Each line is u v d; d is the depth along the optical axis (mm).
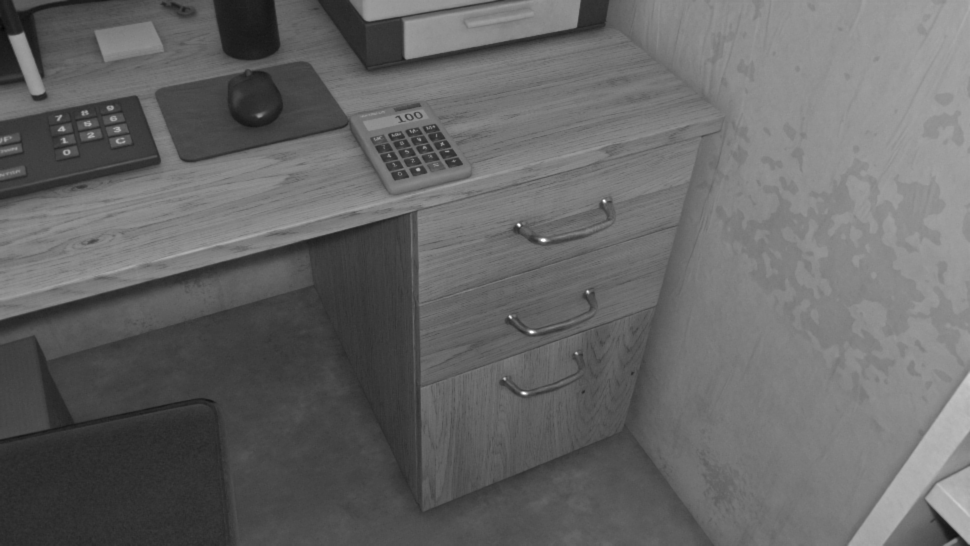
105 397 1557
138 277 789
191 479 916
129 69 1048
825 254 966
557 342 1224
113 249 794
